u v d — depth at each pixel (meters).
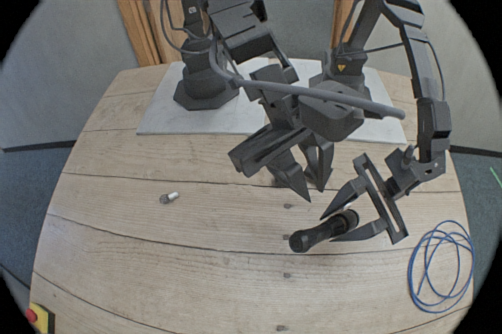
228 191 0.550
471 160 1.449
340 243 0.463
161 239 0.496
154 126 0.664
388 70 1.054
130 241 0.496
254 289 0.429
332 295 0.405
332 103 0.180
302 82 0.721
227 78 0.233
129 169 0.605
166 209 0.535
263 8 0.248
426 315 0.331
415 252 0.416
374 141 0.587
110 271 0.455
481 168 1.388
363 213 0.492
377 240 0.454
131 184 0.579
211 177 0.573
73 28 0.882
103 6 0.813
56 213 0.543
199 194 0.551
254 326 0.387
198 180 0.571
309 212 0.507
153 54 1.158
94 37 0.966
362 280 0.412
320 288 0.417
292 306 0.403
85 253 0.478
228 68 0.788
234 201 0.535
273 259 0.459
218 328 0.388
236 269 0.454
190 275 0.451
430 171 0.290
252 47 0.234
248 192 0.545
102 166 0.620
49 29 0.834
